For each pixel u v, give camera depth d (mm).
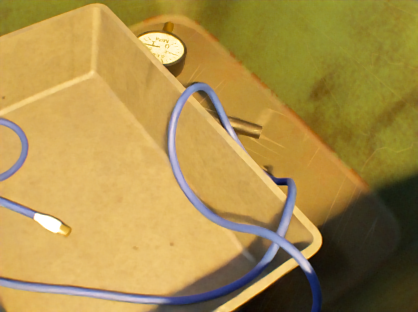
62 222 509
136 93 579
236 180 494
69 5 624
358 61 560
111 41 584
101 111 601
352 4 548
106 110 603
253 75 670
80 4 633
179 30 709
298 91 628
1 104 575
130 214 526
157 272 492
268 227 480
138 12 693
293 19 608
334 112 598
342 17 561
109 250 498
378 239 551
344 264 527
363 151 582
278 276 410
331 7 568
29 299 455
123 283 480
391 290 383
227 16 679
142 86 565
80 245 497
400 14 512
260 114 636
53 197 524
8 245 484
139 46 546
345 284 513
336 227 553
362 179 591
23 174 535
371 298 406
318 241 434
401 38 518
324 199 573
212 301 482
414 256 451
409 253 484
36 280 468
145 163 566
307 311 491
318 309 424
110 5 661
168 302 468
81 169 549
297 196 571
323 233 547
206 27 710
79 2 631
